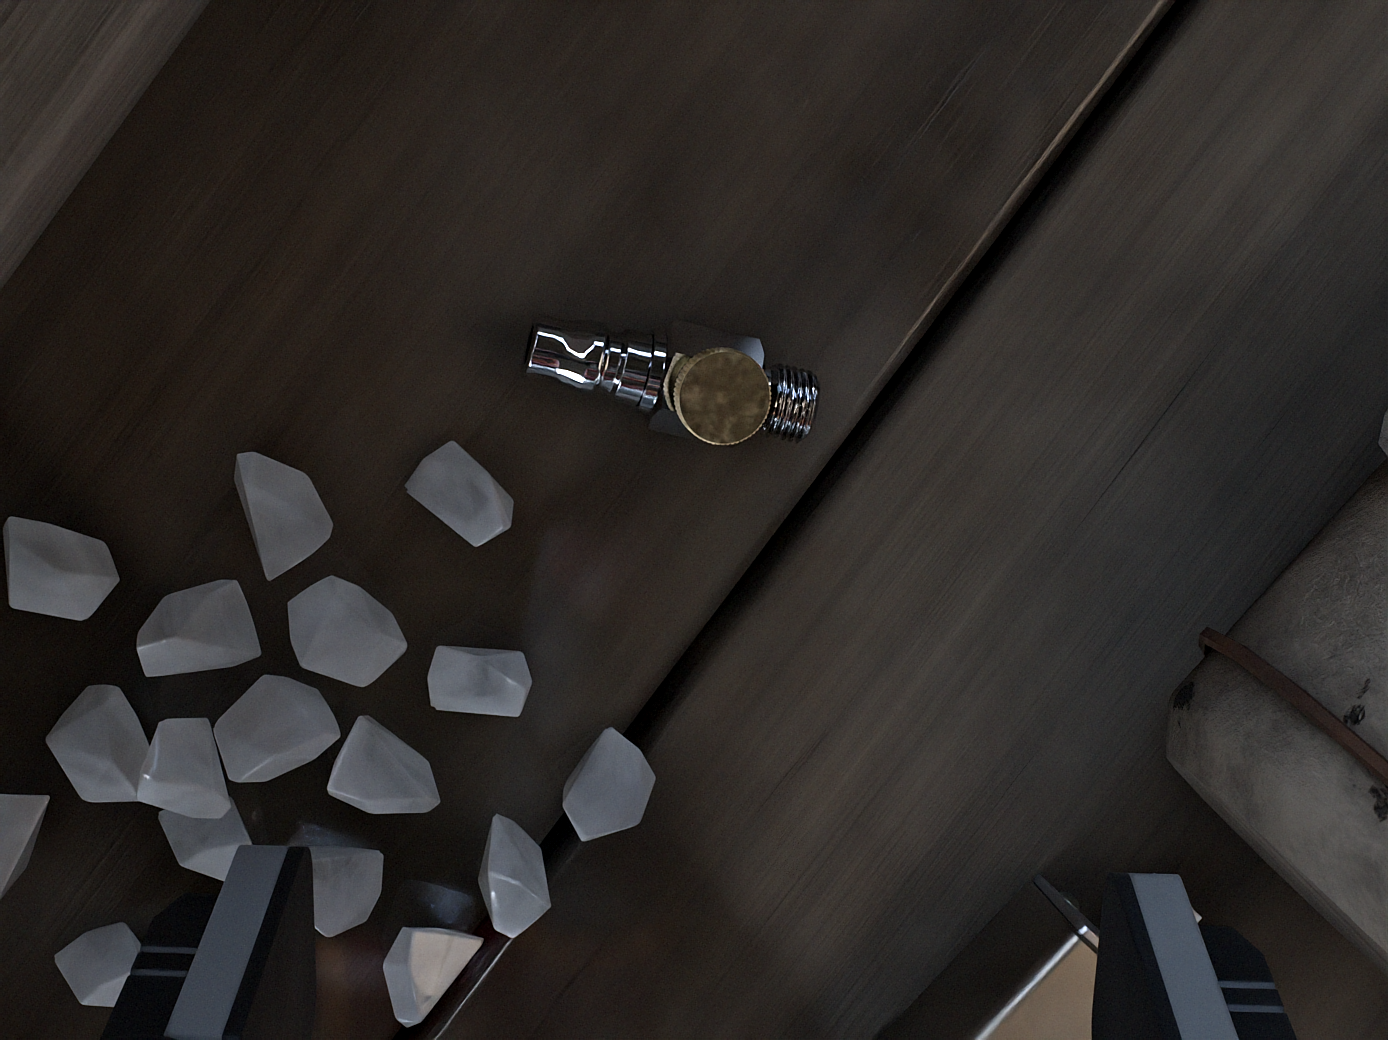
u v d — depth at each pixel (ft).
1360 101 1.437
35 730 1.391
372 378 1.382
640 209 1.386
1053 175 1.452
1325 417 1.470
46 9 1.038
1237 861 1.515
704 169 1.387
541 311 1.389
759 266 1.402
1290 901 1.526
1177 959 0.723
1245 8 1.416
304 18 1.340
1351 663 1.268
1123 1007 0.747
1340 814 1.240
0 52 1.038
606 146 1.377
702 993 1.480
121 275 1.351
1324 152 1.439
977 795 1.482
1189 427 1.458
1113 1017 0.764
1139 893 0.760
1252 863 1.517
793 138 1.392
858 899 1.483
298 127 1.350
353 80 1.350
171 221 1.349
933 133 1.403
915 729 1.468
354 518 1.395
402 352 1.381
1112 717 1.486
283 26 1.339
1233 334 1.452
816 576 1.442
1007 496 1.450
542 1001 1.465
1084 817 1.495
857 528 1.440
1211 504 1.470
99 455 1.367
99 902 1.414
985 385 1.435
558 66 1.365
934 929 1.494
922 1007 1.476
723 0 1.371
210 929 0.726
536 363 1.339
